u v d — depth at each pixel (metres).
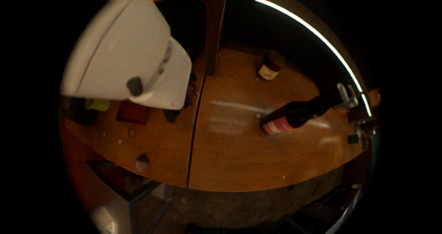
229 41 0.367
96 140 0.192
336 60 0.225
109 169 0.616
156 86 0.080
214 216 0.910
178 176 0.222
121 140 0.217
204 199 0.965
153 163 0.220
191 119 0.263
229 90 0.298
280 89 0.331
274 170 0.255
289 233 0.744
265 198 1.036
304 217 0.785
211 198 0.979
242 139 0.267
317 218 0.563
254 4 0.189
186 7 0.126
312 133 0.307
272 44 0.353
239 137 0.267
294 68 0.389
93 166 0.205
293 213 0.977
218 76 0.307
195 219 0.867
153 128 0.243
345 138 0.358
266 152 0.266
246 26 0.295
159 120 0.250
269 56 0.236
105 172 0.544
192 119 0.263
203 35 0.263
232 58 0.337
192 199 0.947
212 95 0.287
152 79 0.077
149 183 0.402
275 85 0.332
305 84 0.372
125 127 0.229
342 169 1.328
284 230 0.865
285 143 0.280
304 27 0.202
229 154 0.253
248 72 0.328
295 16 0.082
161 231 0.712
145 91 0.078
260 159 0.259
